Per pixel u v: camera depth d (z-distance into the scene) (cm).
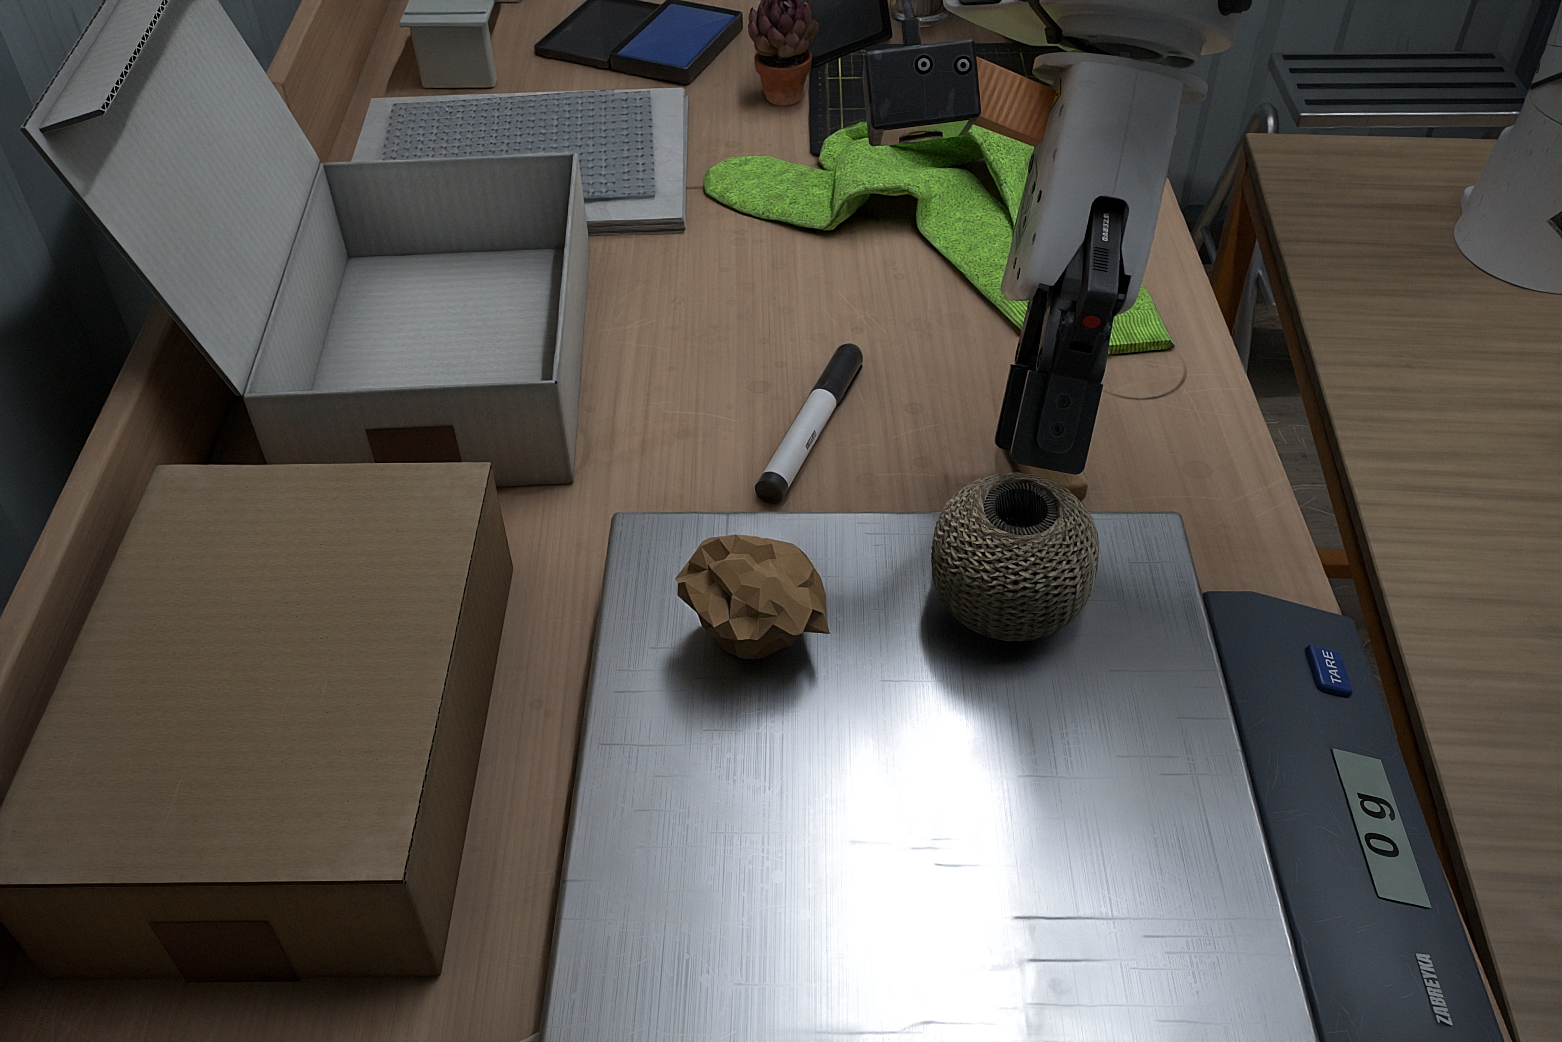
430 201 95.2
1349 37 225.2
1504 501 104.5
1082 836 58.5
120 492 72.2
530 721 70.1
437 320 92.7
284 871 55.2
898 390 87.6
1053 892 56.7
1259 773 62.5
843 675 64.7
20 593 64.4
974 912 56.1
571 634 74.0
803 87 112.5
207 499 70.2
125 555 67.5
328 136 108.1
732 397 87.4
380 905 56.2
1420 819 62.8
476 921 62.4
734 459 83.4
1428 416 111.3
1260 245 135.2
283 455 79.2
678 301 94.5
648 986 54.1
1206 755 61.2
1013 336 91.3
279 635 63.8
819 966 54.6
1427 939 58.1
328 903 56.1
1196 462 82.6
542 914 62.6
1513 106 194.1
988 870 57.4
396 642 63.5
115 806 57.4
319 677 62.1
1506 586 98.6
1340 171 136.7
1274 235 129.9
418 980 60.5
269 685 61.8
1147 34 58.5
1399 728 94.7
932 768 61.0
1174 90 57.9
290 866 55.3
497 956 61.2
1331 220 130.8
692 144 108.7
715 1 126.0
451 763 62.6
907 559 69.7
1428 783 89.5
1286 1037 52.3
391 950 58.7
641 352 90.7
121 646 63.5
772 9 107.7
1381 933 57.4
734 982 54.2
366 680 61.9
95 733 60.0
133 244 70.1
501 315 92.9
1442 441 109.2
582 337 90.5
